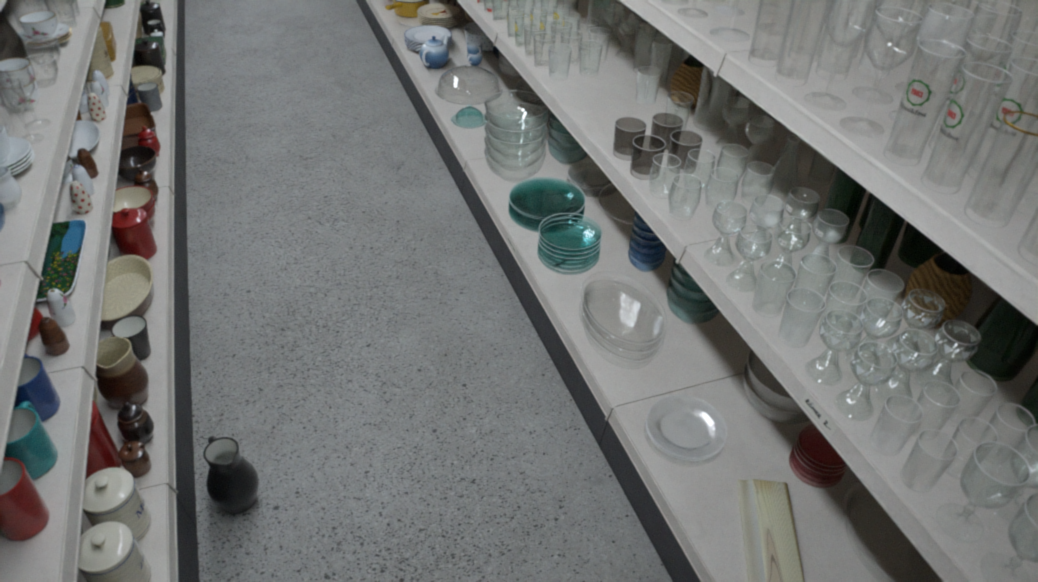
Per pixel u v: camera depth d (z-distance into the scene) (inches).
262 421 81.52
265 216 111.88
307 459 77.86
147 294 81.97
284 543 70.17
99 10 88.52
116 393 69.21
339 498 74.34
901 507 45.89
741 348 84.24
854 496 69.10
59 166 60.13
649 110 86.16
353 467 77.33
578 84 90.93
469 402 84.91
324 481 75.83
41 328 54.28
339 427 81.35
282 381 86.23
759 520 66.11
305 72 152.39
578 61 96.46
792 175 75.99
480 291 100.16
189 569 64.52
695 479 70.10
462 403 84.75
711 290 62.63
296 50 161.18
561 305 88.84
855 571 63.06
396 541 70.90
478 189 109.95
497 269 103.98
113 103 88.68
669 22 60.77
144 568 57.08
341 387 85.89
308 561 68.85
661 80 92.88
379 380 86.98
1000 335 57.98
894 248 66.67
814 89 50.14
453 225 111.80
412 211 114.29
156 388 74.12
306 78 150.14
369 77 151.40
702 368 81.56
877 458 48.12
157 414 71.54
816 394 52.39
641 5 64.39
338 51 161.38
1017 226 38.01
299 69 153.46
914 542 44.99
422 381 87.13
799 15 61.82
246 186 118.15
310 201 115.44
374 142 130.52
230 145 128.13
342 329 93.42
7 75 62.43
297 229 109.58
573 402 85.50
